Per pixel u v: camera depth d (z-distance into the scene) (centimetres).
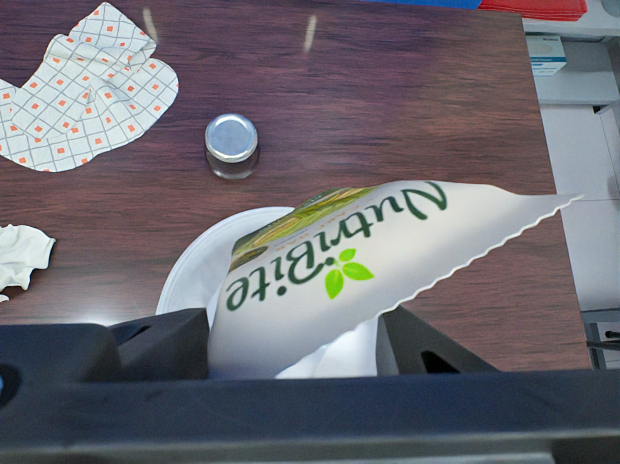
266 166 56.9
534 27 115.6
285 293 8.6
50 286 49.1
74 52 53.3
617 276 155.1
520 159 63.8
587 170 164.1
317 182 57.6
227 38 60.6
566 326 58.6
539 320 58.1
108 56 54.5
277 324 8.1
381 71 63.5
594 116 171.0
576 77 161.4
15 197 50.8
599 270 154.5
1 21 55.7
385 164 59.9
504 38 68.9
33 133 52.5
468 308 56.8
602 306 151.2
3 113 52.7
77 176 52.6
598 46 167.0
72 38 56.5
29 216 50.5
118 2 59.1
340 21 64.4
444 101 64.1
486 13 69.5
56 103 53.9
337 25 64.2
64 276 49.6
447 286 57.1
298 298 8.4
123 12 58.9
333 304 7.9
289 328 7.8
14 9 56.4
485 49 67.7
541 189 63.2
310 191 57.1
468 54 66.9
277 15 62.8
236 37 60.8
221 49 60.0
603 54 166.5
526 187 62.8
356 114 61.1
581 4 113.5
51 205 51.3
